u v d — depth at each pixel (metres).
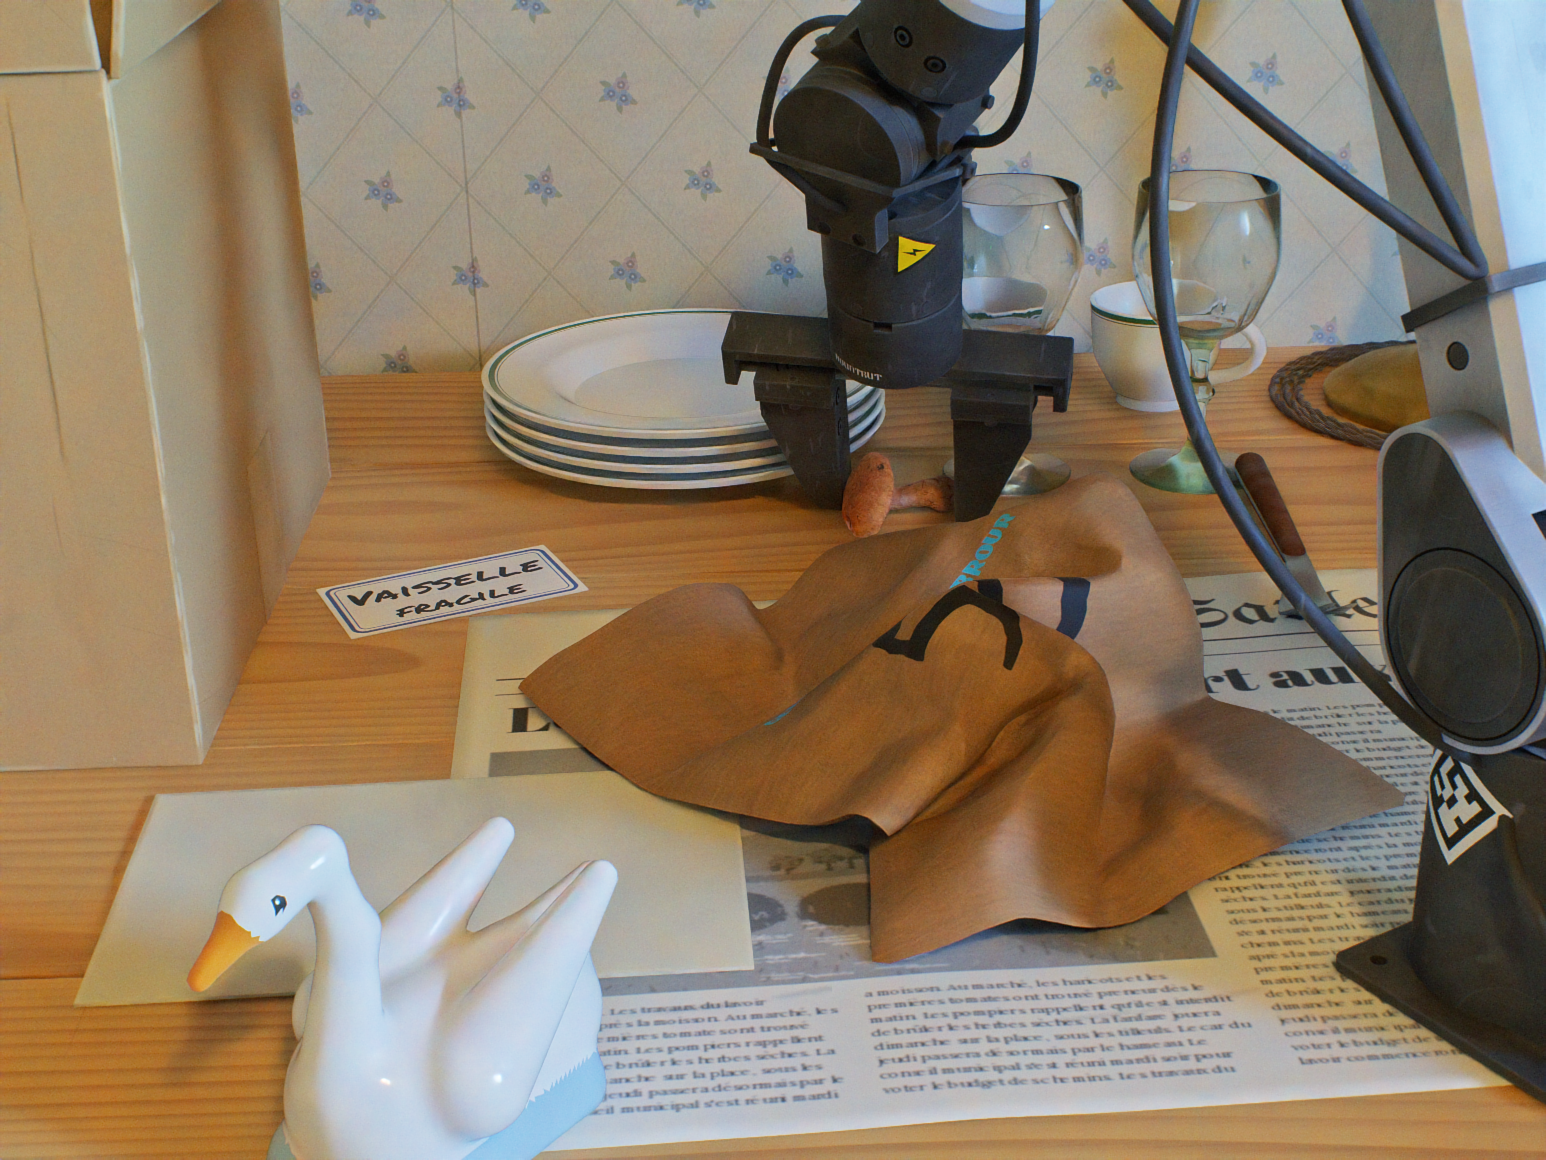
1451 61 0.585
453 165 1.221
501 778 0.801
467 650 0.906
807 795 0.745
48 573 0.788
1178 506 1.031
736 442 1.023
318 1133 0.571
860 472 1.005
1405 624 0.616
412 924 0.612
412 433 1.151
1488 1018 0.644
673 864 0.743
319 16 1.188
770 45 1.199
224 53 0.891
